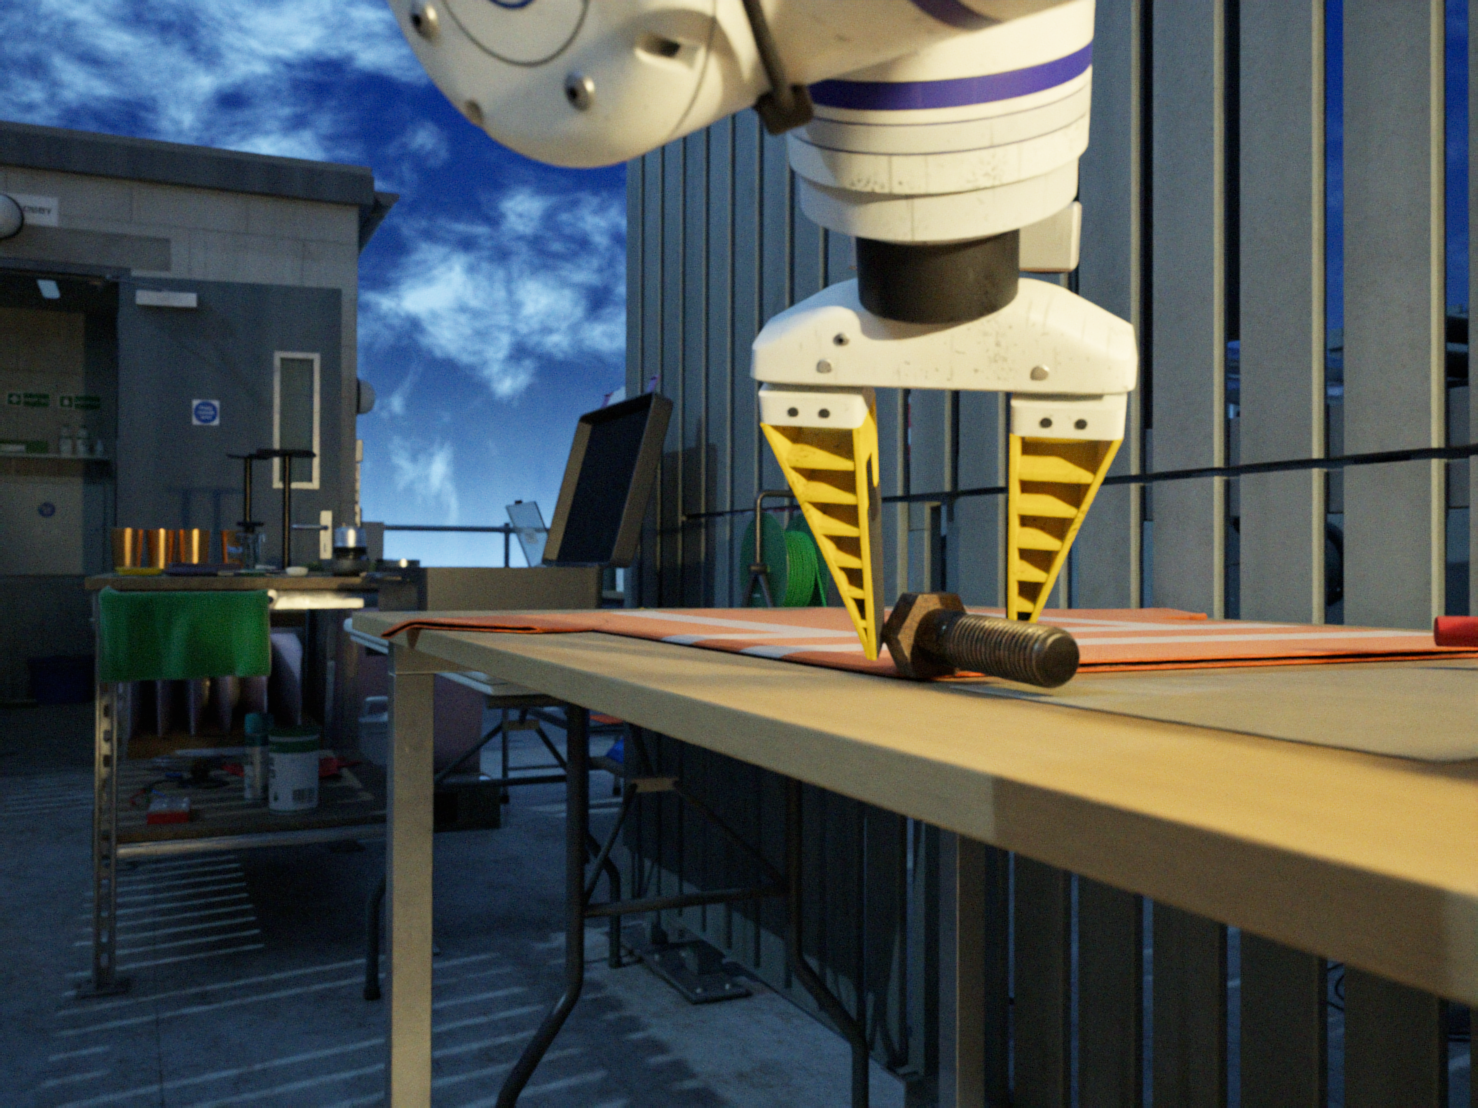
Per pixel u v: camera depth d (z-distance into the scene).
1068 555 1.503
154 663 2.524
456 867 3.613
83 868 3.582
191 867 3.599
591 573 2.292
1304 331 1.184
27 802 4.560
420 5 0.289
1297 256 1.192
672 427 2.630
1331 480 1.179
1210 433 1.289
